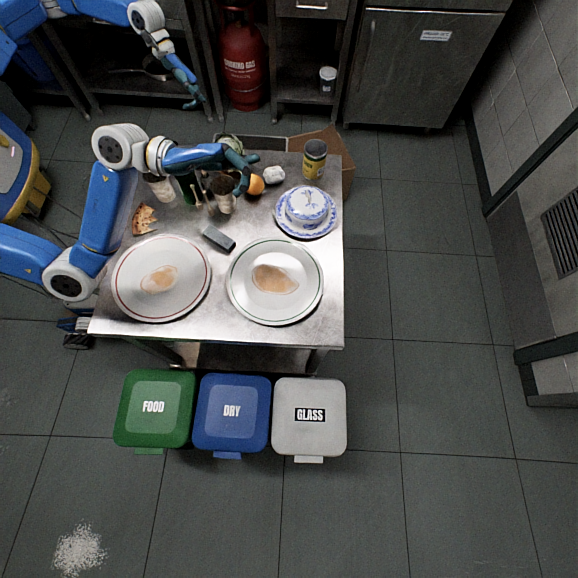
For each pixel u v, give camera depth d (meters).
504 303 1.886
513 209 1.843
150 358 1.706
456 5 1.589
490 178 2.080
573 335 1.417
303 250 0.969
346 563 1.398
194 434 1.130
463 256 1.998
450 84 1.941
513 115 1.896
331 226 1.009
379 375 1.706
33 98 2.407
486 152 2.140
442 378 1.710
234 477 1.508
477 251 2.014
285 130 2.360
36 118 2.331
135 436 1.117
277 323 0.878
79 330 1.484
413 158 2.294
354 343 1.769
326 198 0.990
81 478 1.491
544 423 1.640
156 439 1.117
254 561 1.392
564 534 1.466
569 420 1.649
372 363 1.730
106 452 1.533
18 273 0.661
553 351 1.502
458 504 1.493
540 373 1.588
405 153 2.310
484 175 2.148
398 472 1.535
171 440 1.118
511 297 1.820
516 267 1.793
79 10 0.923
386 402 1.655
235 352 1.512
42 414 1.589
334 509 1.471
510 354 1.770
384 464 1.546
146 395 1.166
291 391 1.186
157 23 0.887
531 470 1.557
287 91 2.201
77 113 2.363
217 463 1.529
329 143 2.108
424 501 1.493
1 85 2.005
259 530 1.433
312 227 0.995
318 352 1.065
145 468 1.512
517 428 1.627
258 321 0.879
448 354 1.760
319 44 2.412
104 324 0.883
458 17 1.633
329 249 0.992
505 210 1.913
